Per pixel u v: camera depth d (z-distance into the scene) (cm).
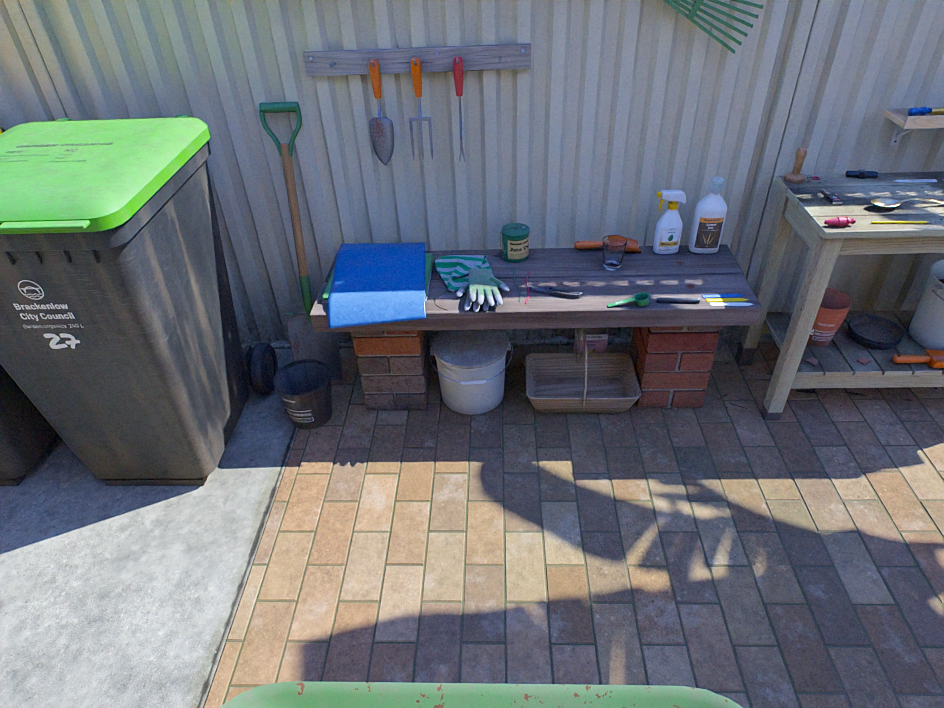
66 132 179.7
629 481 206.9
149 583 184.3
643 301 195.1
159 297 169.0
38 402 186.0
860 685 154.4
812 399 234.2
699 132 214.6
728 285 204.6
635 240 226.3
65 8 194.9
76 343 169.9
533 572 182.3
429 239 240.1
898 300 252.0
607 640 165.7
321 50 200.0
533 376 245.3
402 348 219.2
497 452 218.7
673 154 218.1
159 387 180.5
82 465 222.2
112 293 158.3
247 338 272.3
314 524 198.5
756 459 212.2
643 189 225.0
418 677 160.1
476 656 163.8
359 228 240.3
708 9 189.9
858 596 172.5
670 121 212.6
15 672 165.2
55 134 178.7
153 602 179.5
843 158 216.1
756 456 213.2
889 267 241.4
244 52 201.1
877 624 166.2
